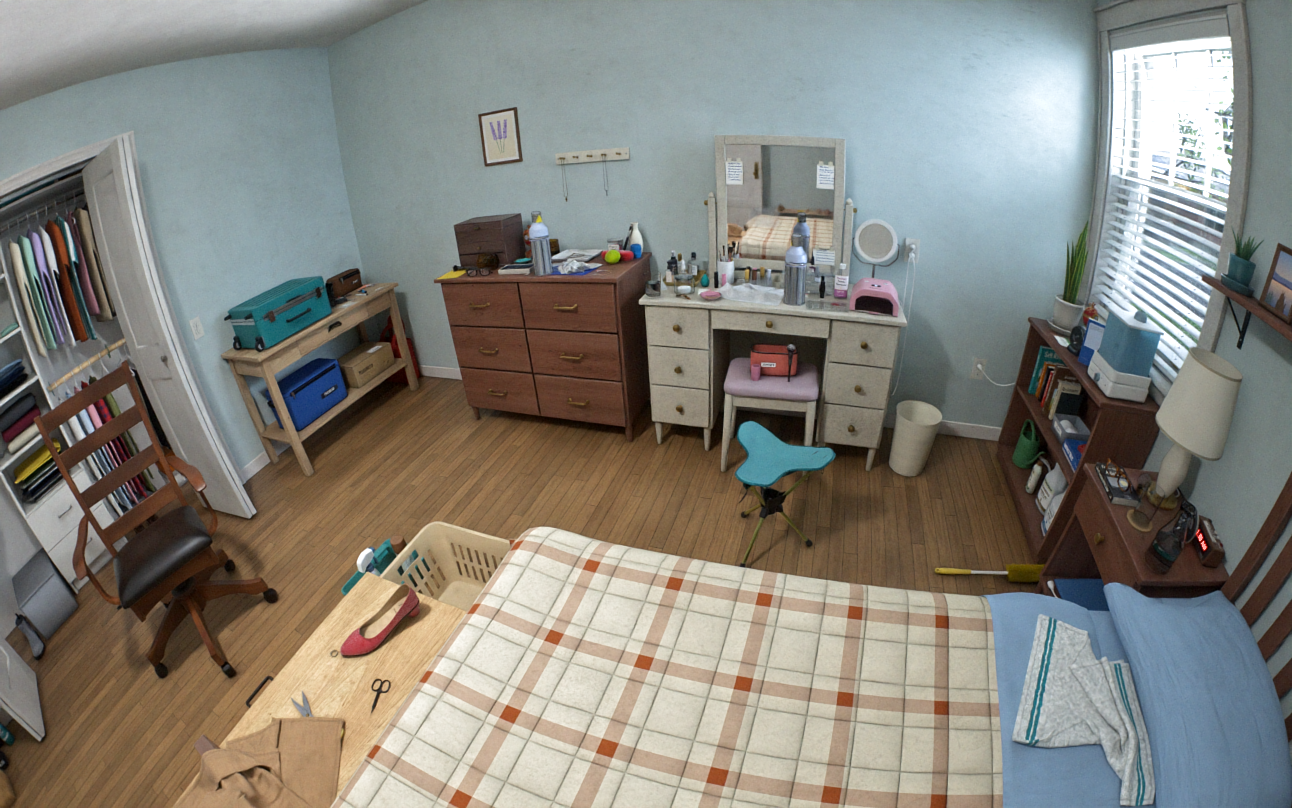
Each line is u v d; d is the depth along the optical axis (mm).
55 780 652
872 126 1832
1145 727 514
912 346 2272
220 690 1288
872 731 710
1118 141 1299
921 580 1647
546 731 773
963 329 2131
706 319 2095
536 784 684
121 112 1269
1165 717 459
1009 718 653
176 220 1787
